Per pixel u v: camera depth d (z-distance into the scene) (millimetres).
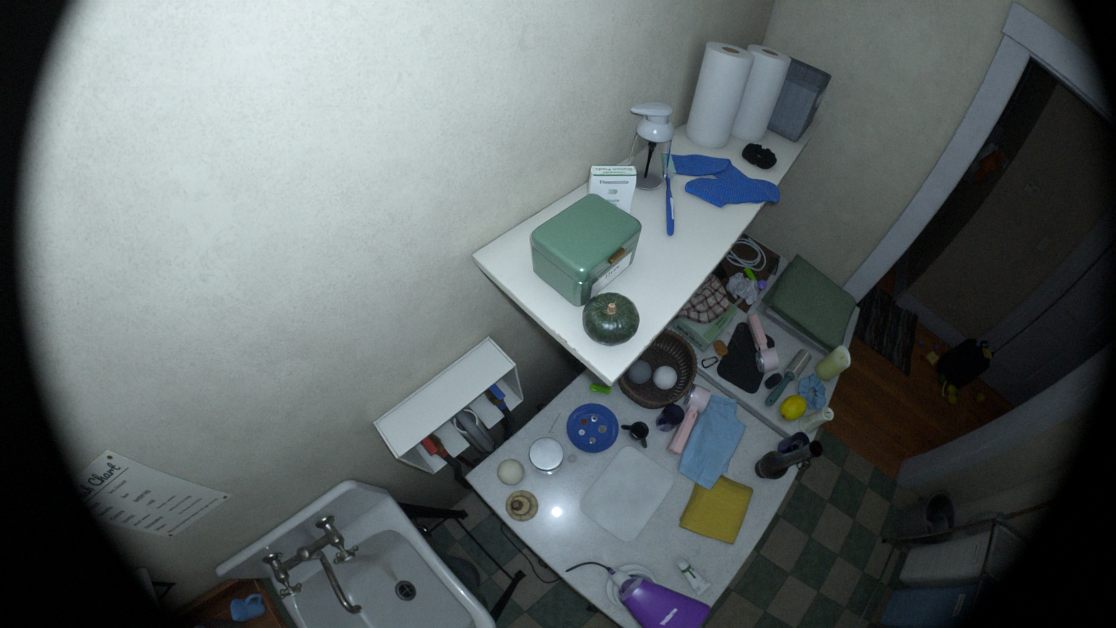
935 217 2189
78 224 120
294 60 228
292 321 352
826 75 881
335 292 386
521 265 536
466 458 1089
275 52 211
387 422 579
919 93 728
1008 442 719
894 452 1458
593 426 892
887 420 1613
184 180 196
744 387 970
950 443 1091
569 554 657
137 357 195
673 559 643
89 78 95
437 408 611
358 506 651
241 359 310
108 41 97
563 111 525
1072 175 839
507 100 435
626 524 709
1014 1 360
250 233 269
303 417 431
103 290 152
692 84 799
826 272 1277
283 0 192
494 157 475
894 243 986
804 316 1056
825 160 1080
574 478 795
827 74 877
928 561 727
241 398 327
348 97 285
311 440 466
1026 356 1295
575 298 470
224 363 292
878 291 2343
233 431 330
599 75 537
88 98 100
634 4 495
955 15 529
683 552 654
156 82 144
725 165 733
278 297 324
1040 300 1169
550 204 639
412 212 420
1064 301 979
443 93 362
